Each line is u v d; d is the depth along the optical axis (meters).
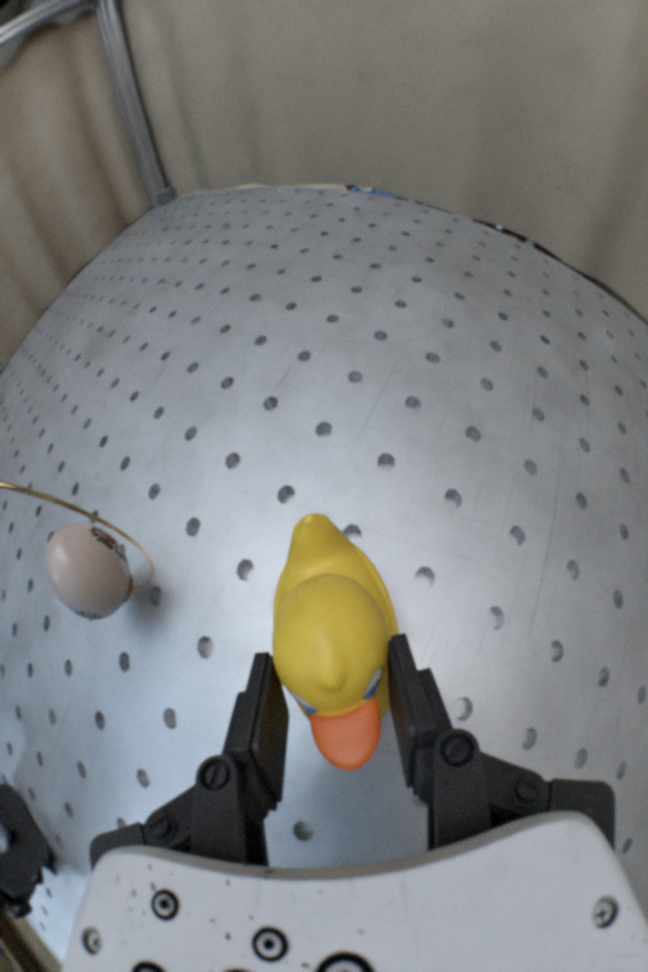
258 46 0.226
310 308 0.279
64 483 0.224
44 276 0.395
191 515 0.201
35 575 0.187
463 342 0.250
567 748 0.124
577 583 0.164
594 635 0.149
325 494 0.201
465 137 0.270
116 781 0.127
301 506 0.199
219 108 0.353
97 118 0.282
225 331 0.286
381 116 0.308
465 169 0.311
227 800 0.052
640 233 0.212
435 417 0.219
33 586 0.183
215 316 0.289
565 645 0.150
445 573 0.176
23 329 0.401
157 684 0.157
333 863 0.113
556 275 0.309
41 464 0.238
